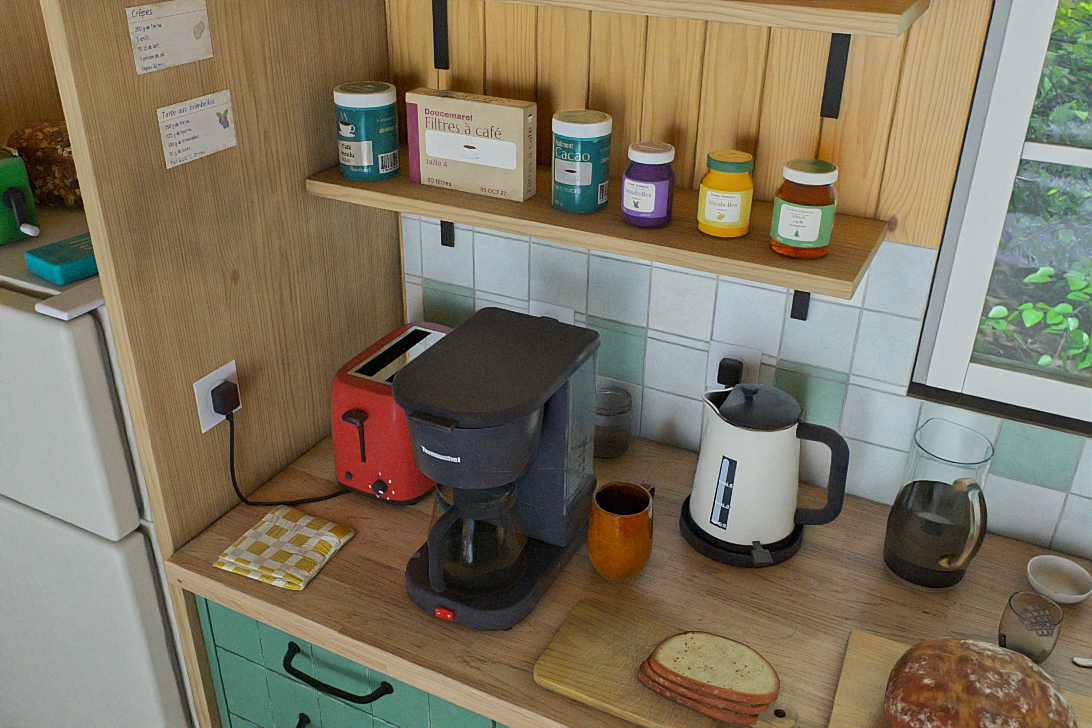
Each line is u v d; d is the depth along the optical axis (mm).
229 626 1439
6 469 1410
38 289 1296
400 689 1308
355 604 1298
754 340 1499
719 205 1234
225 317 1378
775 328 1474
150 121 1182
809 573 1365
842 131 1307
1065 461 1357
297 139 1429
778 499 1345
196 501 1410
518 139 1338
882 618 1287
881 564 1383
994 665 1069
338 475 1512
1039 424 1361
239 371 1430
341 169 1464
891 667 1183
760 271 1187
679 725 1107
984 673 1049
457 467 1144
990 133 1232
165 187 1226
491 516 1218
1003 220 1269
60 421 1289
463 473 1147
